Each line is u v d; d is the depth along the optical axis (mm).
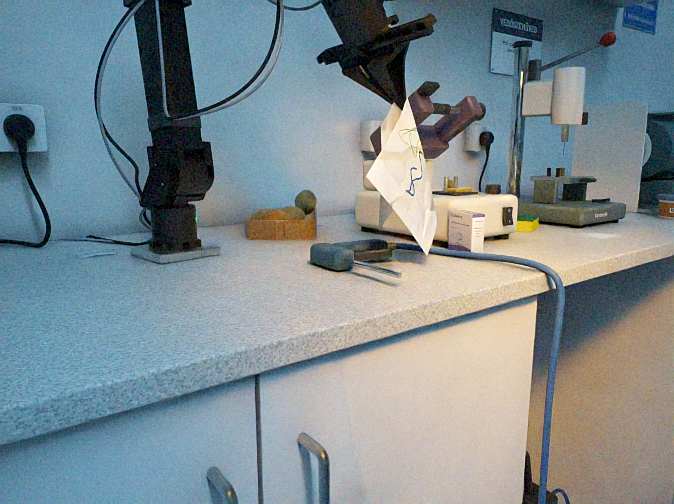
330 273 628
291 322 448
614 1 1734
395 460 537
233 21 992
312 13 1092
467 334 578
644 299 1143
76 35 839
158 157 682
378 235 909
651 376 1149
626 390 1197
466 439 607
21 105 775
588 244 823
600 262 708
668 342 1113
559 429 1348
